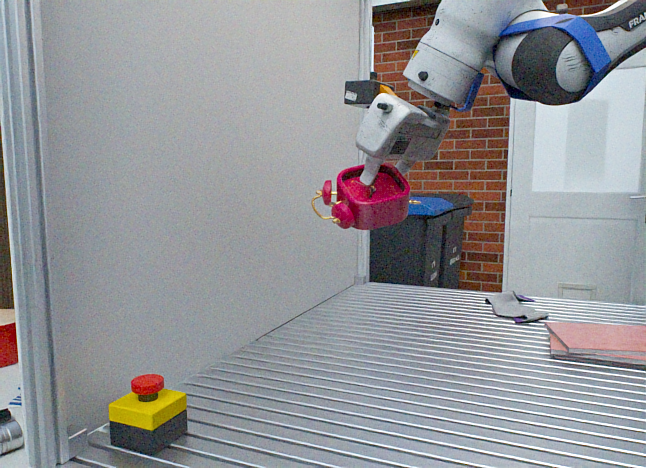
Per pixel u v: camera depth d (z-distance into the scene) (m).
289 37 1.151
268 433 0.687
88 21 0.654
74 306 0.656
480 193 3.827
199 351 0.902
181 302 0.851
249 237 1.036
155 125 0.774
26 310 0.582
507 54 0.653
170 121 0.804
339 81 1.433
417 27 3.889
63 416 0.612
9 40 0.549
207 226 0.906
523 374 0.887
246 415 0.739
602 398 0.791
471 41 0.649
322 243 1.379
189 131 0.848
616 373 0.890
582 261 3.590
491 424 0.710
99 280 0.691
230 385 0.845
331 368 0.918
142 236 0.761
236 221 0.990
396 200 0.710
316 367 0.923
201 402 0.782
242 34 0.977
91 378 0.687
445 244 3.158
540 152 3.640
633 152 3.401
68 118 0.634
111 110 0.696
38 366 0.582
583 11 3.417
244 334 1.037
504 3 0.631
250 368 0.919
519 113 3.655
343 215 0.706
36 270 0.570
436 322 1.211
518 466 0.607
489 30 0.643
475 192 3.842
